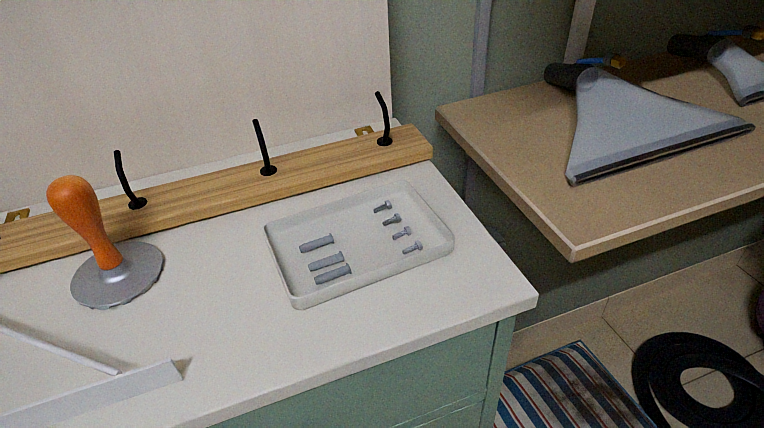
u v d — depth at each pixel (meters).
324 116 0.584
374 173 0.522
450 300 0.394
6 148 0.481
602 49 0.760
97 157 0.518
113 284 0.416
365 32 0.539
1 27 0.420
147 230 0.465
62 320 0.399
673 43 0.734
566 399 1.089
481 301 0.391
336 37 0.531
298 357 0.361
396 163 0.523
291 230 0.463
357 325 0.380
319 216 0.470
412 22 0.621
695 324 1.294
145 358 0.368
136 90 0.491
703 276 1.407
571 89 0.652
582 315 1.284
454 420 0.513
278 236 0.459
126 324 0.393
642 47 0.787
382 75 0.579
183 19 0.467
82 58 0.457
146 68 0.482
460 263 0.423
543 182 0.534
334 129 0.600
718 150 0.561
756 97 0.619
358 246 0.443
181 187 0.497
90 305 0.402
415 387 0.440
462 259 0.427
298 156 0.528
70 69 0.459
